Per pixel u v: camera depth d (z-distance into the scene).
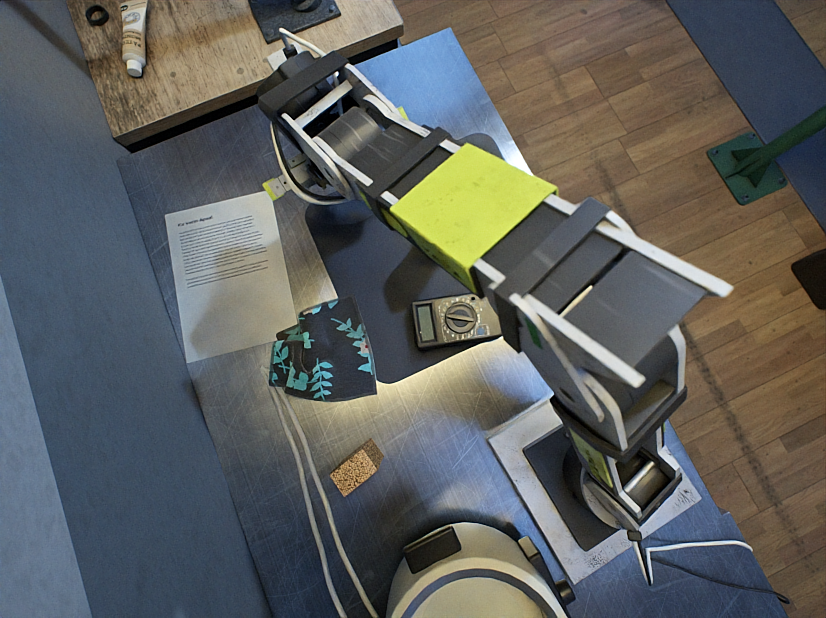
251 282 0.620
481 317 0.579
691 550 0.546
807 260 1.471
